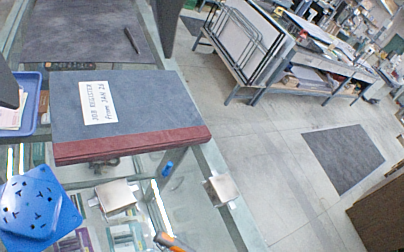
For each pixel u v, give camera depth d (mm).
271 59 1892
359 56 2624
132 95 454
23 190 232
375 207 1671
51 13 549
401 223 1456
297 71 2815
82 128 358
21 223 208
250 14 1991
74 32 535
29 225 212
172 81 536
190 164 1577
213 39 2293
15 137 301
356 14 4995
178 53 2438
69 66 769
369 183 2458
